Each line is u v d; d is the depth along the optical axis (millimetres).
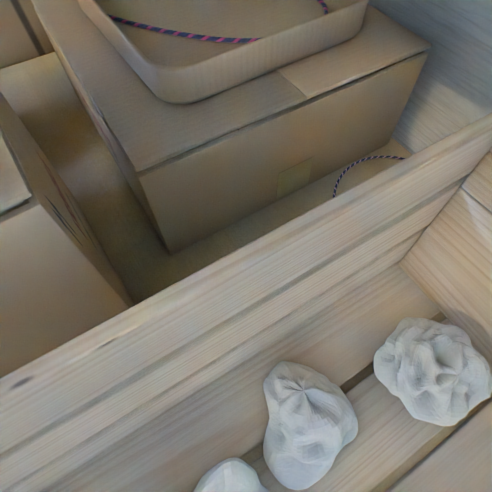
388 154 453
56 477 246
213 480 213
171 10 369
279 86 308
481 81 374
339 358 312
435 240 296
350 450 276
